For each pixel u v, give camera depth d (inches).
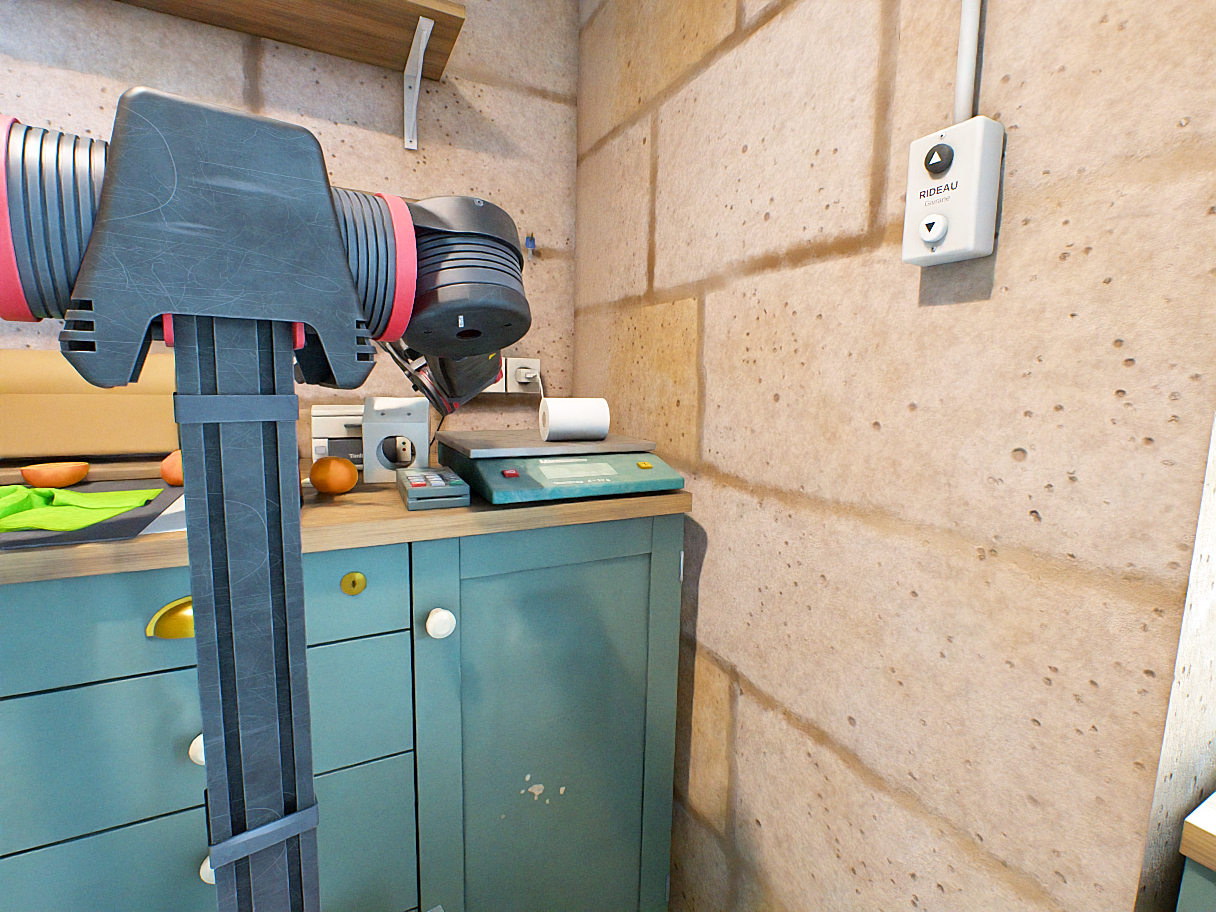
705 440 36.83
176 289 11.43
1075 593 18.84
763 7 30.66
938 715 23.24
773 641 31.77
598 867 35.81
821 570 28.54
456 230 15.44
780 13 29.61
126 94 10.68
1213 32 15.30
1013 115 19.90
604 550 33.02
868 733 26.27
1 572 20.21
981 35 20.74
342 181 44.20
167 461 31.82
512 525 29.31
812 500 29.04
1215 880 14.66
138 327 11.13
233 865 14.10
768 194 30.84
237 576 13.51
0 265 10.16
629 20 43.50
